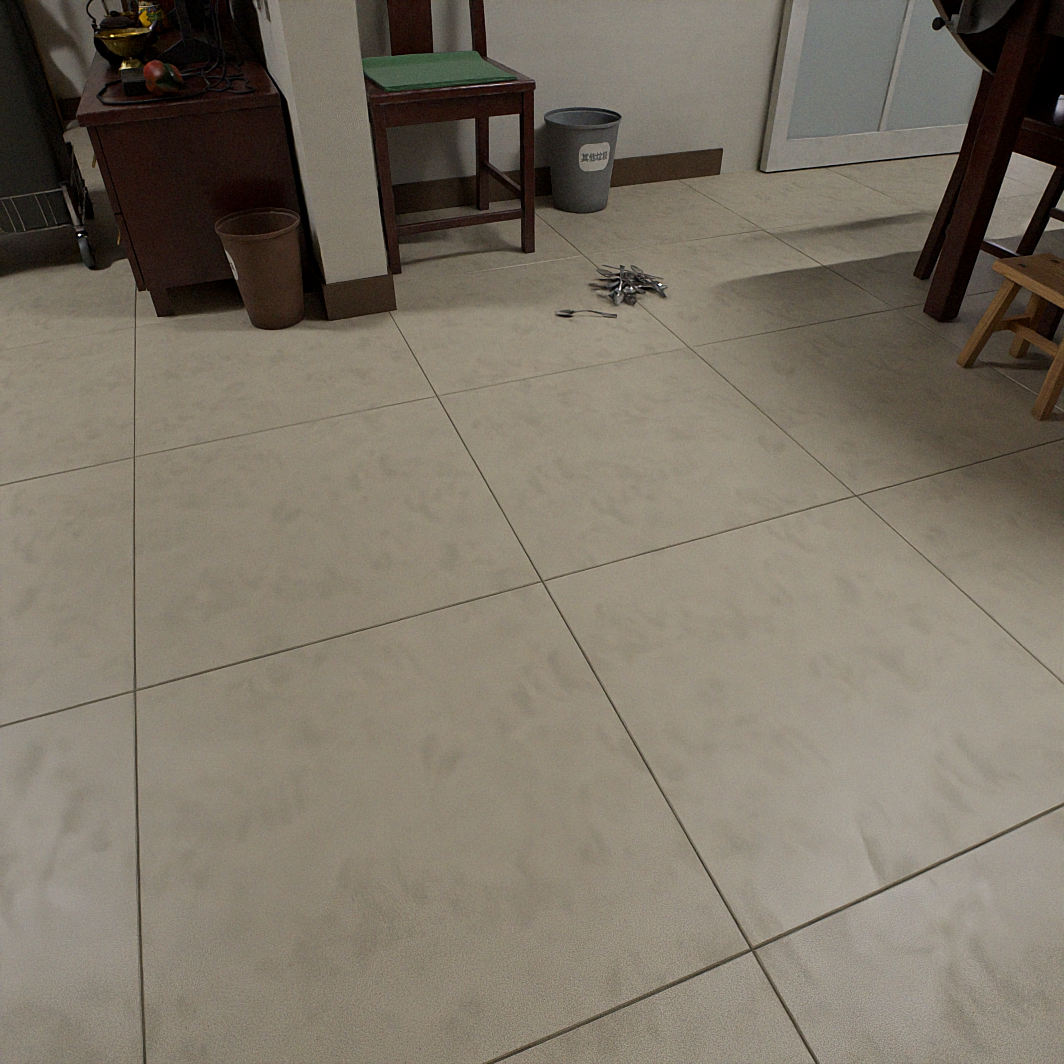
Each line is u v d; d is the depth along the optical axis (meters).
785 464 1.490
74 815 0.941
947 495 1.419
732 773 0.989
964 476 1.463
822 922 0.847
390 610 1.204
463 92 1.944
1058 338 1.894
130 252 1.863
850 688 1.089
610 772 0.991
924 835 0.922
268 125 1.807
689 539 1.327
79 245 2.172
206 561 1.287
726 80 2.670
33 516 1.376
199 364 1.789
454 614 1.197
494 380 1.728
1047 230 2.470
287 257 1.818
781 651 1.141
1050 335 1.863
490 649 1.145
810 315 1.977
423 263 2.229
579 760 1.004
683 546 1.314
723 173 2.882
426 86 1.919
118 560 1.289
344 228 1.840
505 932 0.841
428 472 1.471
